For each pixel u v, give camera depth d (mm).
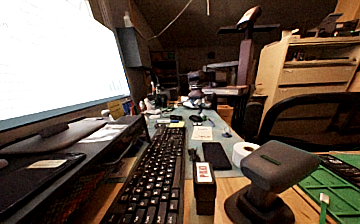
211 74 737
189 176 310
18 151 214
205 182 193
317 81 1480
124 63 1142
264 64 1671
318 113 441
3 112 152
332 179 295
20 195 125
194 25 2358
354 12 1423
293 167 153
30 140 256
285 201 240
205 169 220
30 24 188
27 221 113
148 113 948
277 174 145
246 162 171
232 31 2630
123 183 300
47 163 177
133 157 398
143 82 1704
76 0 708
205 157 371
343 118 425
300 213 218
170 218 205
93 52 319
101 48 353
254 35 3069
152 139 477
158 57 2051
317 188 273
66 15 250
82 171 175
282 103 460
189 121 723
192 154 384
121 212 216
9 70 161
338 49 1558
